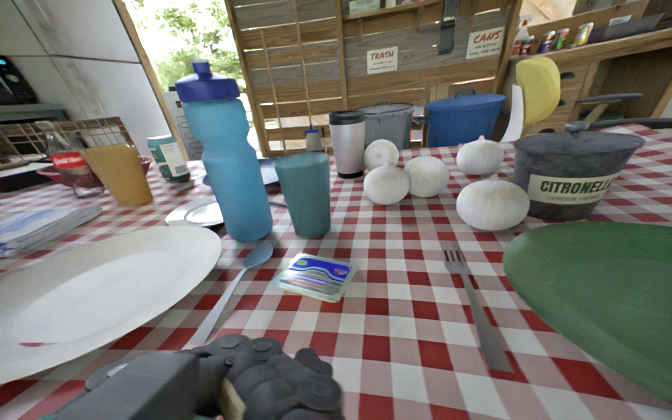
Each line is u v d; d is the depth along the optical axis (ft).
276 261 1.264
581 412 0.643
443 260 1.150
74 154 2.219
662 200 1.427
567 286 0.966
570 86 6.218
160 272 1.266
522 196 1.195
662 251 1.066
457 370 0.733
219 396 0.323
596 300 0.909
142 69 8.958
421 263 1.148
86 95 7.397
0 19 6.759
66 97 7.363
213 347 0.377
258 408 0.285
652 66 6.491
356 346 0.820
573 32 7.230
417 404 0.655
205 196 2.143
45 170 2.684
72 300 1.165
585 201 1.274
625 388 0.694
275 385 0.311
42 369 0.826
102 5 8.022
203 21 110.408
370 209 1.656
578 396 0.674
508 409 0.645
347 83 8.385
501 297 0.953
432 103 7.317
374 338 0.842
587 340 0.748
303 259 1.162
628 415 0.642
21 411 0.763
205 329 0.932
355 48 7.943
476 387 0.691
